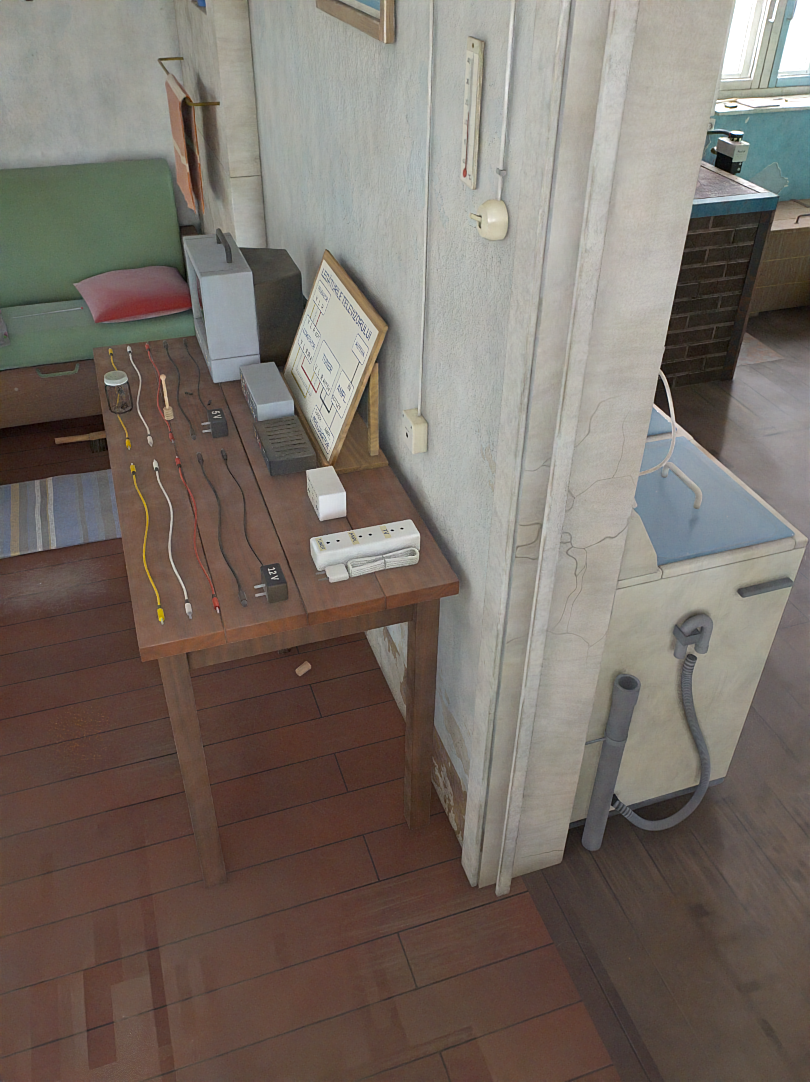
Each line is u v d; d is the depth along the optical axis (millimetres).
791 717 2396
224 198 2986
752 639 1884
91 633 2609
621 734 1826
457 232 1415
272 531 1759
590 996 1798
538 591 1448
